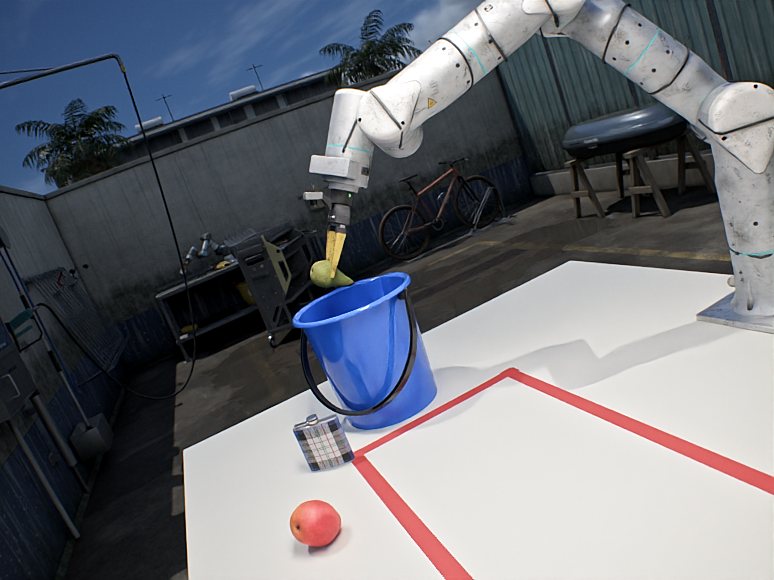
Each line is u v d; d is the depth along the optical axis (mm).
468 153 7686
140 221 6386
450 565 739
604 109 6186
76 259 6195
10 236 4299
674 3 4838
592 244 4833
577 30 1033
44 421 3192
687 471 738
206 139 6516
